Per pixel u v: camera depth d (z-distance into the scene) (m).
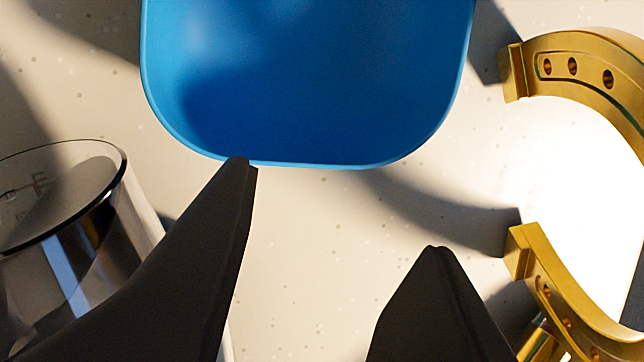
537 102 0.270
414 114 0.228
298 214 0.268
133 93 0.238
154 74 0.204
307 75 0.242
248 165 0.064
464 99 0.263
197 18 0.226
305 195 0.266
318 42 0.239
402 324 0.068
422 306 0.066
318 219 0.271
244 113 0.234
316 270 0.280
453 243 0.287
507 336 0.313
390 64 0.241
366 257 0.282
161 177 0.252
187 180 0.254
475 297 0.063
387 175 0.269
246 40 0.234
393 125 0.232
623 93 0.187
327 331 0.292
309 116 0.239
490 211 0.285
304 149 0.221
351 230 0.276
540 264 0.266
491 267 0.296
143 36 0.188
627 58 0.180
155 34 0.207
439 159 0.271
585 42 0.200
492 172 0.278
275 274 0.277
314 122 0.238
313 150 0.221
